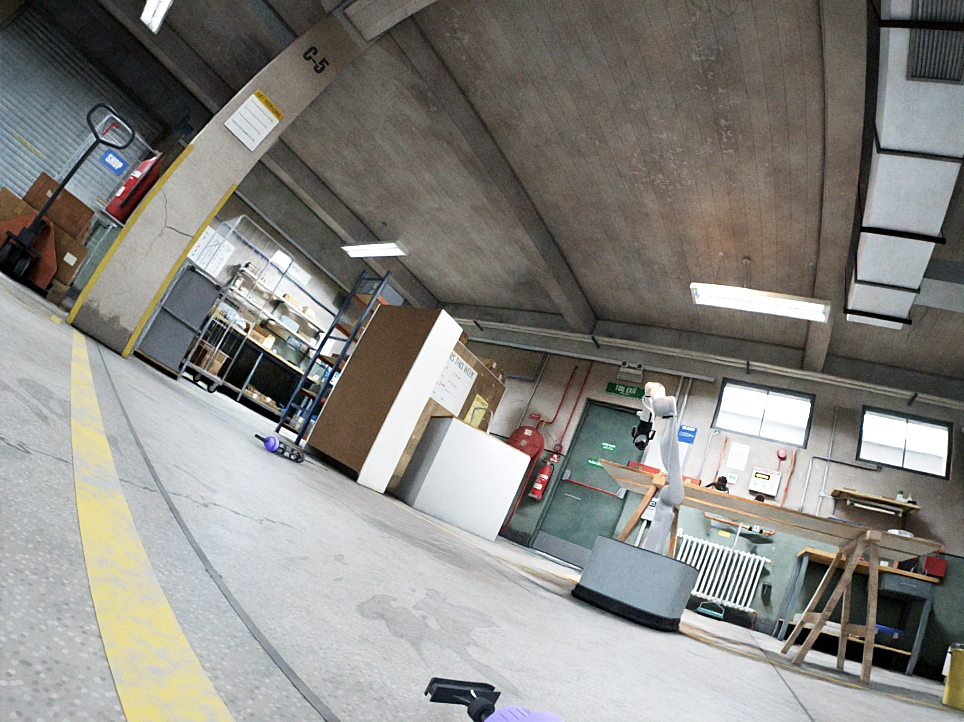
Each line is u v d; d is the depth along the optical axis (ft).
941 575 9.239
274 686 0.830
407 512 8.532
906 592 8.676
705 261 14.074
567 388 19.914
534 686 1.633
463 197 16.633
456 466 11.333
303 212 22.019
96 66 11.179
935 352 11.249
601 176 12.760
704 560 13.973
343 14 7.910
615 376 19.215
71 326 5.216
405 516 7.449
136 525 1.196
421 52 10.085
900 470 11.611
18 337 2.265
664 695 2.047
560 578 8.231
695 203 11.984
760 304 12.083
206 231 17.892
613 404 18.833
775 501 13.648
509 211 14.679
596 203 13.993
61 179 8.980
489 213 16.971
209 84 13.507
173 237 6.558
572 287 18.680
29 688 0.358
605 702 1.683
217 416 6.874
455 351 16.907
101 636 0.594
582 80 9.770
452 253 21.097
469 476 11.462
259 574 1.506
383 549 3.447
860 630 5.215
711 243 13.162
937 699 3.902
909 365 12.599
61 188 5.575
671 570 5.311
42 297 6.098
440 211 18.144
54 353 2.716
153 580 0.948
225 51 12.255
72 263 6.824
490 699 1.064
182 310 8.939
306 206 22.075
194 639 0.820
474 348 23.967
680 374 17.629
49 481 0.994
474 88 11.329
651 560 5.460
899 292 8.098
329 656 1.149
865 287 8.659
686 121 9.561
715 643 5.386
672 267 15.216
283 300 21.449
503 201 14.296
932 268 7.322
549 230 16.449
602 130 11.075
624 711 1.619
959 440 10.698
